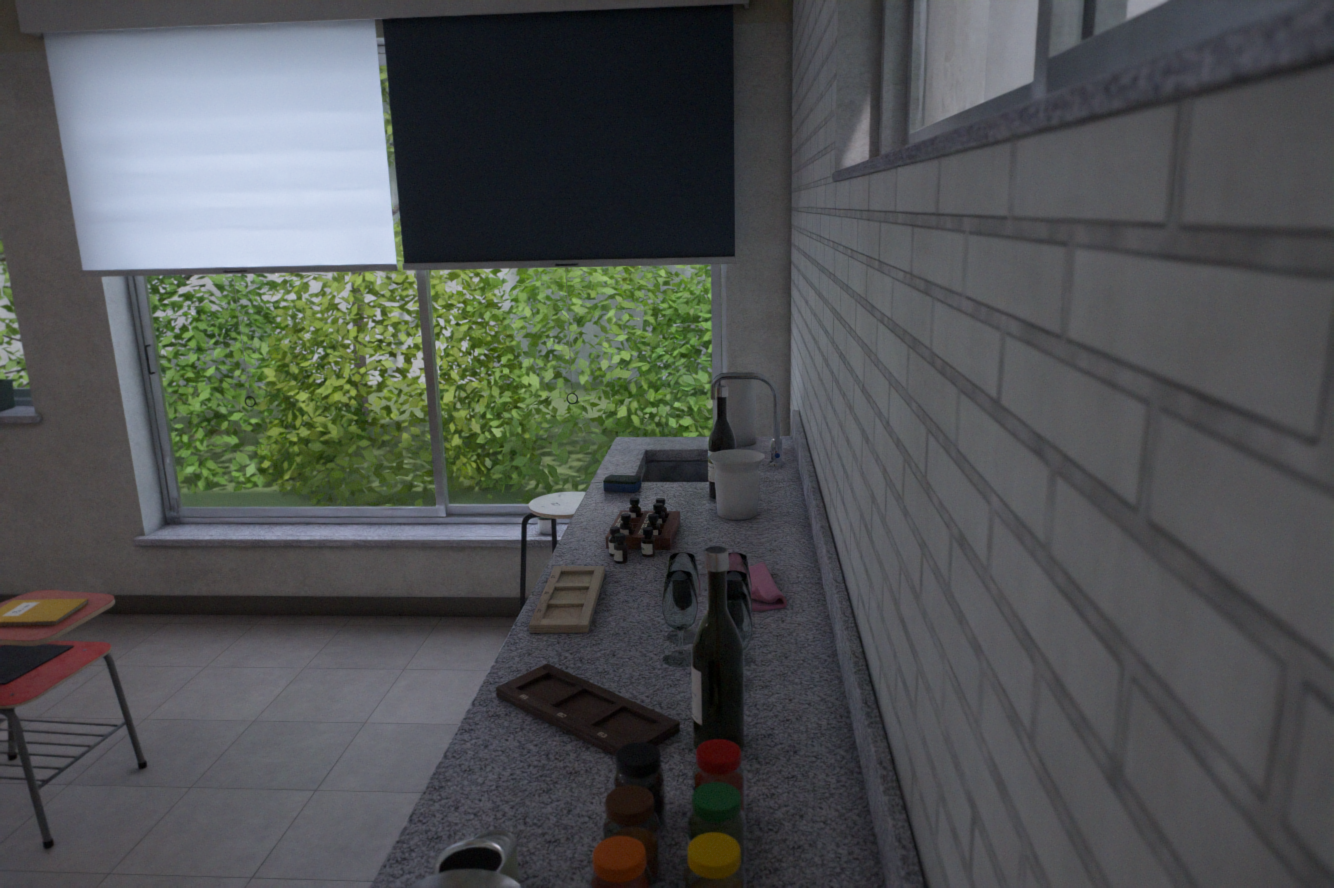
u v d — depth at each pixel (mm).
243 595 4269
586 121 3609
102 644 2998
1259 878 345
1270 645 337
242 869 2617
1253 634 349
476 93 3614
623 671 1635
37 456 4175
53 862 2665
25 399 4300
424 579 4186
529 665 1665
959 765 830
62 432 4138
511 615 4191
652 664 1658
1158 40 640
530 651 1718
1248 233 351
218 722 3382
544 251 3739
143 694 3594
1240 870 359
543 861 1164
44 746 3255
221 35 3632
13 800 2955
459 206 3720
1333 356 300
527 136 3638
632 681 1600
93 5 3592
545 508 3644
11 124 3825
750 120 3618
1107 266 487
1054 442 571
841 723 1455
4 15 3722
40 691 2707
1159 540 427
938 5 1841
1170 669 417
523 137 3640
